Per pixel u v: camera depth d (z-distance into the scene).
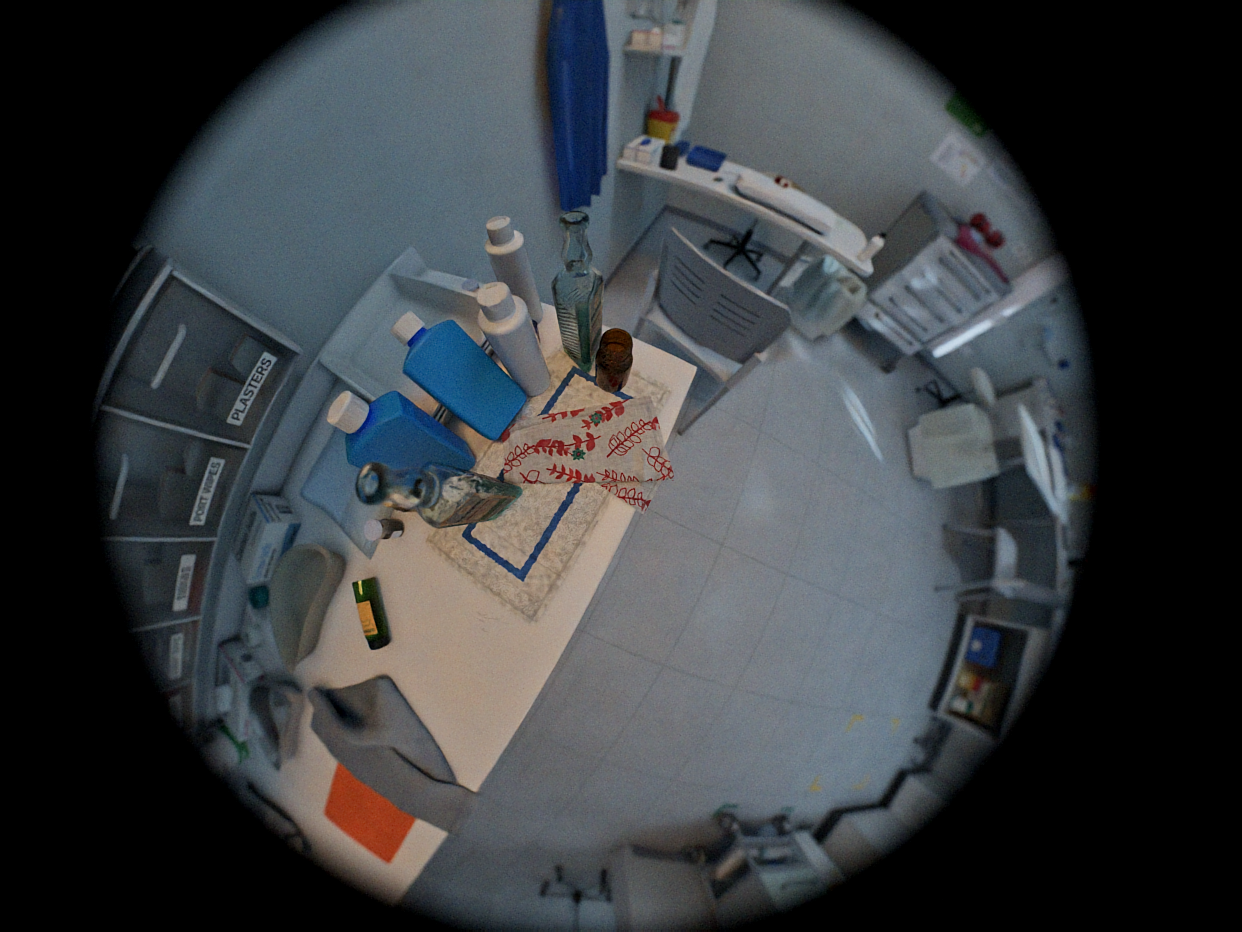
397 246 0.353
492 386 0.285
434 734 0.222
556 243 0.815
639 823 0.690
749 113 0.859
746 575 1.088
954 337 1.022
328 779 0.163
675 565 1.109
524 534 0.300
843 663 0.919
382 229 0.309
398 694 0.230
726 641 1.004
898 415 1.320
